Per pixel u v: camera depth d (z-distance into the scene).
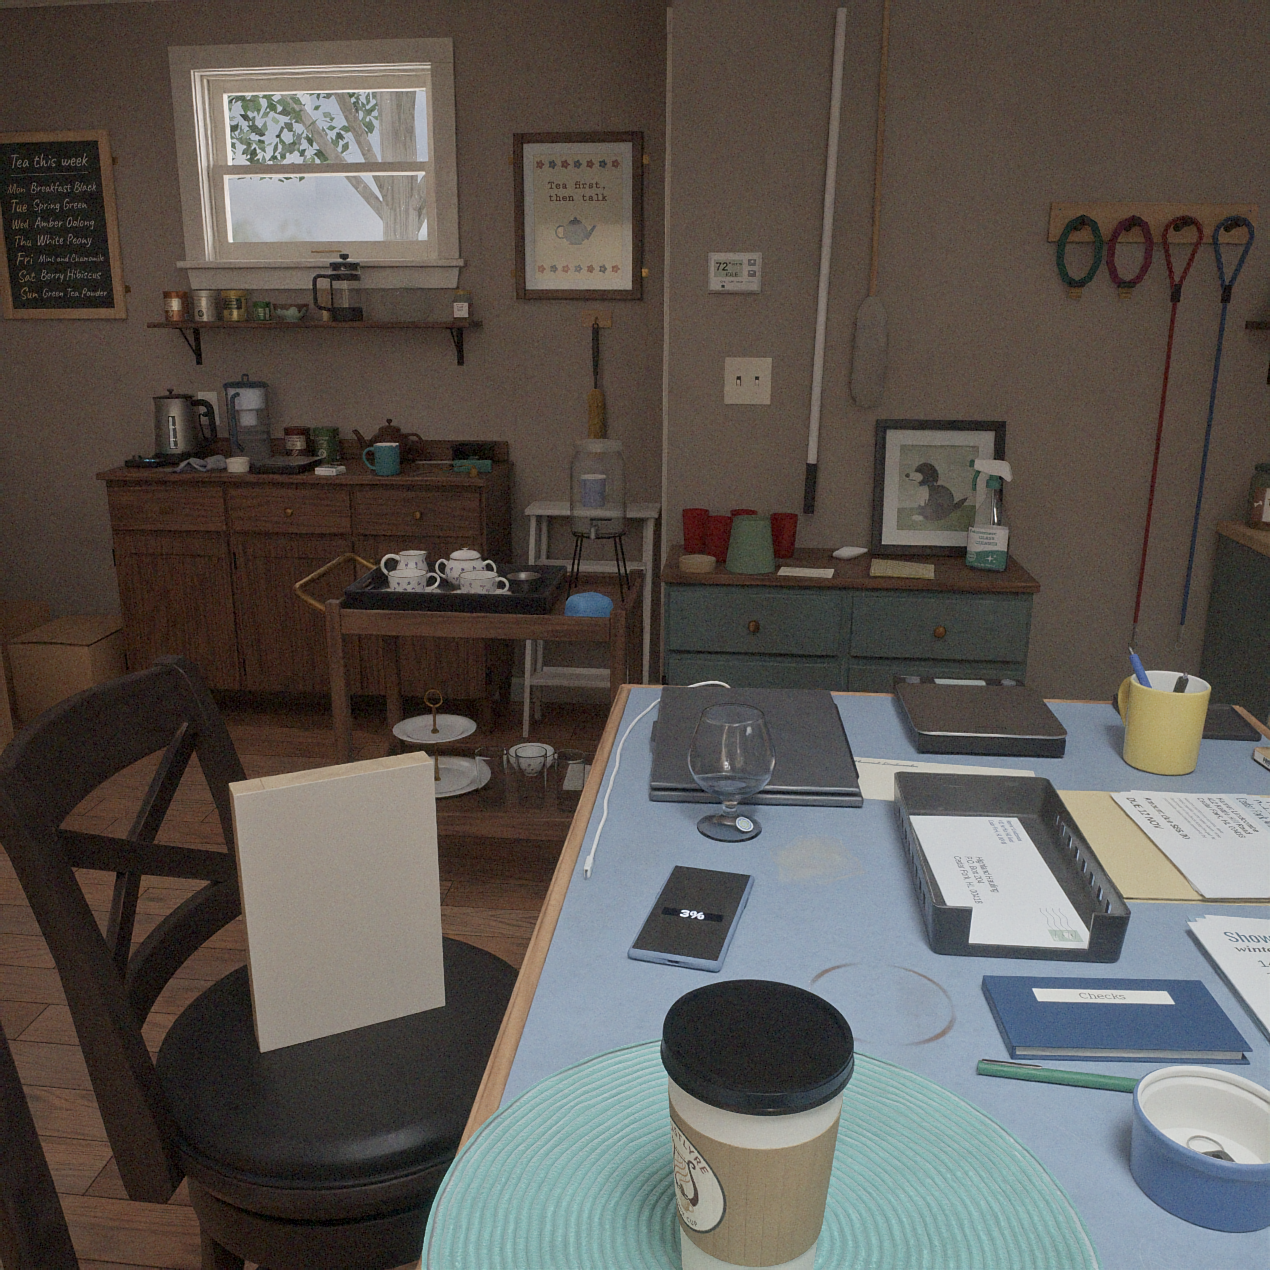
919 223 2.764
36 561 4.337
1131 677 1.263
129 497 3.770
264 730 3.967
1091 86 2.642
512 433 4.014
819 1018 0.575
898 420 2.872
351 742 2.628
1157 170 2.676
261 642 3.870
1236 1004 0.833
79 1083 2.157
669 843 1.087
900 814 1.086
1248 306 2.736
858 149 2.733
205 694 1.366
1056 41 2.624
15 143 3.904
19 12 3.795
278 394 4.063
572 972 0.876
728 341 2.887
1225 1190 0.616
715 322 2.878
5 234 3.994
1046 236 2.742
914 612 2.674
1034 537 2.940
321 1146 1.076
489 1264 0.599
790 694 1.432
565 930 0.935
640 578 2.819
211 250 3.965
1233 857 1.036
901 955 0.899
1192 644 2.972
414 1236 1.136
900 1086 0.739
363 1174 1.078
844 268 2.811
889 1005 0.834
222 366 4.056
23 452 4.223
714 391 2.925
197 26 3.750
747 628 2.727
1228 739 1.344
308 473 3.724
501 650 3.994
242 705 4.213
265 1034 1.191
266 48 3.731
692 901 0.962
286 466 3.699
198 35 3.758
